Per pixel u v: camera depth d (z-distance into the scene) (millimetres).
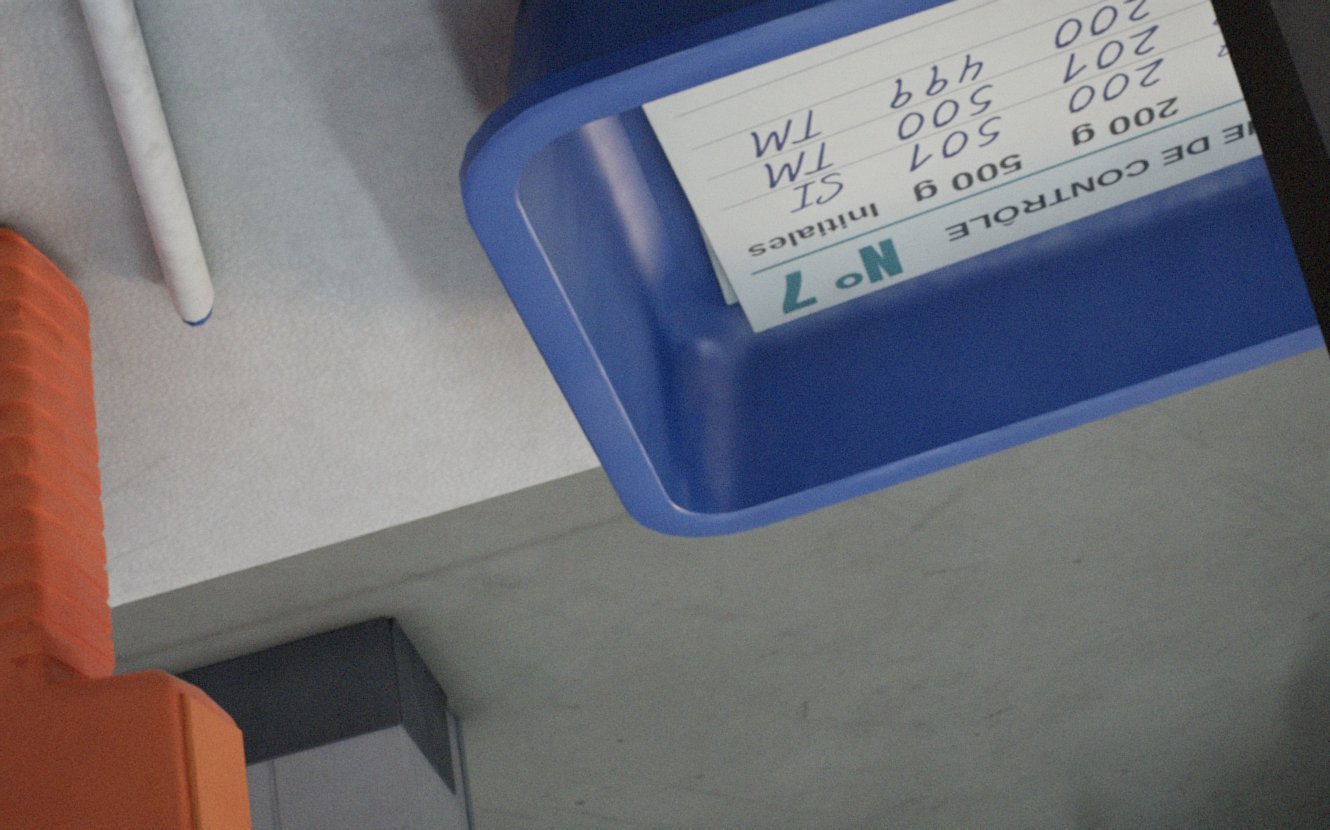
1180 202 500
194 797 392
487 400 530
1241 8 67
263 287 474
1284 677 3459
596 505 2517
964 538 2782
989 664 3144
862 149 456
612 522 2558
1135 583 3014
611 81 372
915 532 2739
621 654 2862
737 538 2655
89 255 452
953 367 506
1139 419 2611
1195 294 498
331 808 2590
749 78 430
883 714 3218
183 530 552
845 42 426
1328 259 57
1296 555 3057
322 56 416
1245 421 2675
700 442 510
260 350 493
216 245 458
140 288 465
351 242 467
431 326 499
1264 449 2751
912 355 508
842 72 434
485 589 2635
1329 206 59
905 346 509
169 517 545
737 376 514
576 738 3063
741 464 511
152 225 433
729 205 464
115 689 397
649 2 384
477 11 415
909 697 3184
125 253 454
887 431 507
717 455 511
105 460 518
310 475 542
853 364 510
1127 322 500
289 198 450
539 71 385
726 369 514
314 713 2625
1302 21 65
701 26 370
